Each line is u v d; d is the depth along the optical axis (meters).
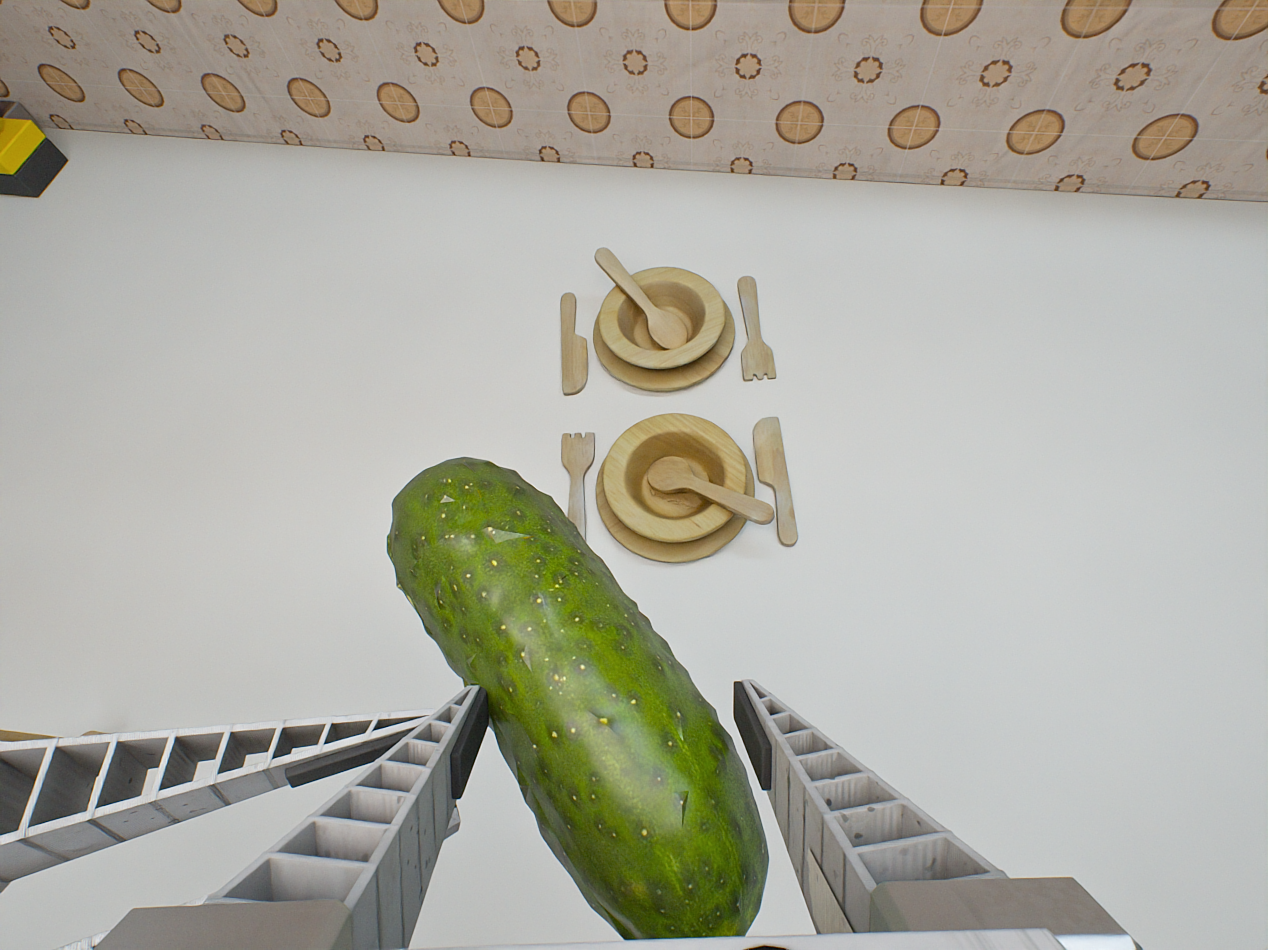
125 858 0.482
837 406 0.598
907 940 0.064
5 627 0.571
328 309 0.704
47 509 0.621
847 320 0.640
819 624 0.513
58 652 0.557
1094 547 0.522
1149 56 0.570
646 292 0.639
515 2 0.630
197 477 0.623
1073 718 0.469
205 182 0.813
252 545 0.586
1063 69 0.590
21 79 0.829
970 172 0.690
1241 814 0.437
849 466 0.571
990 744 0.466
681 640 0.517
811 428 0.590
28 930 0.467
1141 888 0.423
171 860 0.479
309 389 0.658
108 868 0.480
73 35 0.759
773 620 0.518
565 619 0.158
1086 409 0.576
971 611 0.508
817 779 0.126
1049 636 0.495
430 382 0.649
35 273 0.766
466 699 0.157
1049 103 0.617
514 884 0.453
